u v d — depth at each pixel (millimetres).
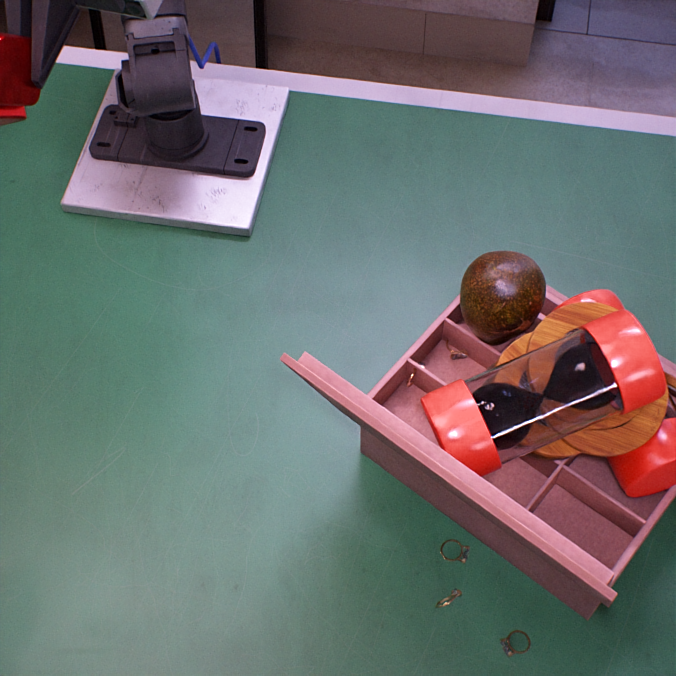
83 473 955
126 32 1012
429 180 1133
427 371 890
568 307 790
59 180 1143
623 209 1107
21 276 1075
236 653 866
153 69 1011
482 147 1157
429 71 2206
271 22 2245
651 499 860
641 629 870
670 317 1034
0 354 1025
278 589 894
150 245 1093
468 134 1168
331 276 1068
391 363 1011
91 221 1112
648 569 897
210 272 1073
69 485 949
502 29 2135
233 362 1015
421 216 1107
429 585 893
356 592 891
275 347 1024
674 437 779
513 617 877
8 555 915
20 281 1072
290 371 1009
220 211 1095
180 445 969
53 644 872
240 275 1071
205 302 1053
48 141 1174
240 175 1117
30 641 874
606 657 858
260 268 1075
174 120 1077
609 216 1102
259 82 1221
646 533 809
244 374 1008
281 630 875
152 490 945
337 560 907
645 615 876
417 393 917
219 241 1094
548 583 876
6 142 1174
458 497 823
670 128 1171
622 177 1131
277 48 2251
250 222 1088
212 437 972
